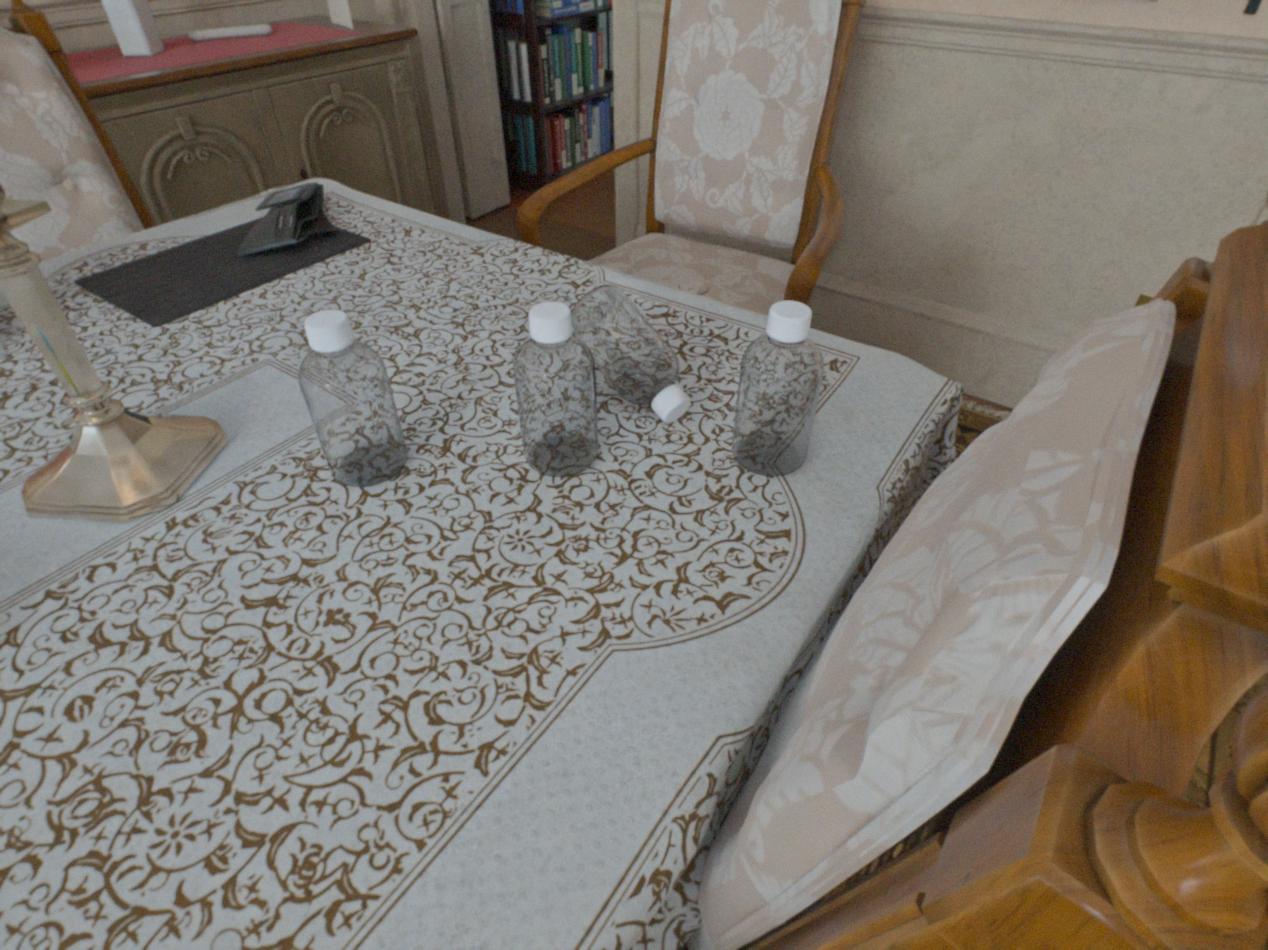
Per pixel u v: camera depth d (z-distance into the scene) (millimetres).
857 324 2092
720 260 1519
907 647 307
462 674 429
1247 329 237
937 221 1830
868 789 242
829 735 289
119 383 677
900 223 1887
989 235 1776
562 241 2850
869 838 234
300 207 994
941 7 1588
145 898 336
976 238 1797
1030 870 152
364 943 322
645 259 1527
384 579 488
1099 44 1452
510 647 444
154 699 417
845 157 1880
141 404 650
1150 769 183
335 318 495
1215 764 1163
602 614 464
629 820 358
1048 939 159
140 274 856
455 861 348
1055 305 1772
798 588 474
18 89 1077
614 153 1558
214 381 679
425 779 380
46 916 330
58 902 335
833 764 268
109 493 531
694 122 1487
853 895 253
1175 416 278
